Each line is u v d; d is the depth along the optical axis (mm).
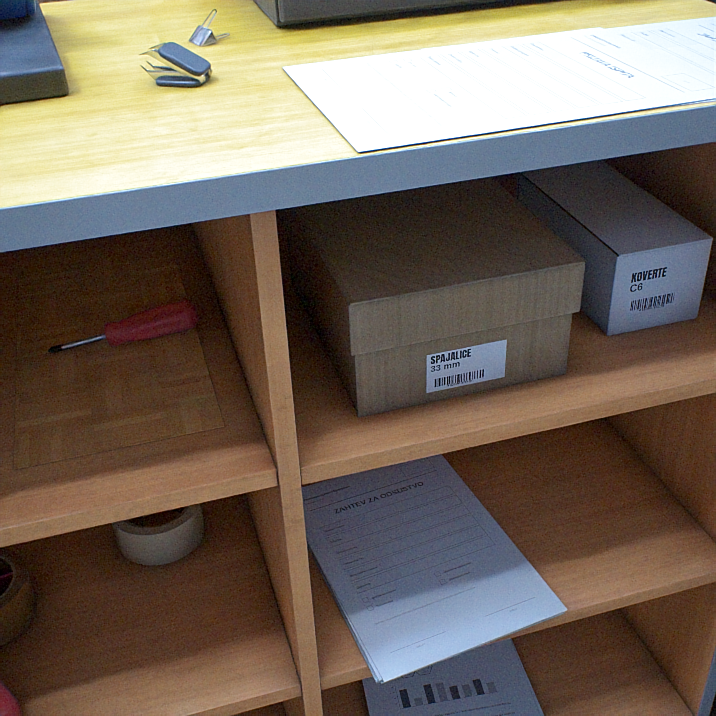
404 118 645
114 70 777
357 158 592
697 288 903
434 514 1079
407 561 1018
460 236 828
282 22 867
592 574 1002
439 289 753
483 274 767
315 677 892
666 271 878
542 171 1023
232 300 836
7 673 921
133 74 765
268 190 586
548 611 953
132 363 881
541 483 1128
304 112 668
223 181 574
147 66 784
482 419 798
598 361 866
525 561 1012
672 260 875
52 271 1047
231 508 1111
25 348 910
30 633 962
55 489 734
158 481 737
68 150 620
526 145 623
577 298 801
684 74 706
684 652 1149
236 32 869
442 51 783
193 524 1040
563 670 1220
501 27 849
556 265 776
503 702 1170
